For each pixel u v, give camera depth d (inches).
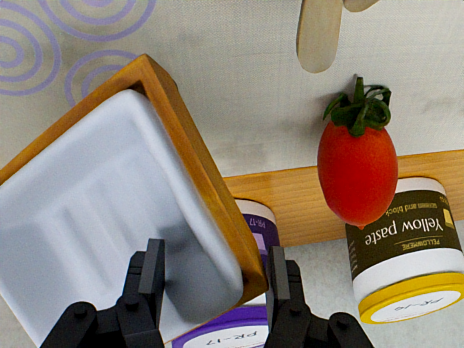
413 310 20.32
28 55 9.07
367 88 13.88
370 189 13.55
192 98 12.09
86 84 10.40
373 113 13.75
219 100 12.49
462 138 17.83
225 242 8.22
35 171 7.12
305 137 15.15
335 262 23.03
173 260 8.94
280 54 11.72
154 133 7.11
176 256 8.92
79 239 8.62
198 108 12.50
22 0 7.94
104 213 8.44
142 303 7.06
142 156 8.24
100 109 6.89
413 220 18.69
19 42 8.70
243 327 16.19
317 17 8.09
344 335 7.82
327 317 22.14
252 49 11.29
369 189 13.54
